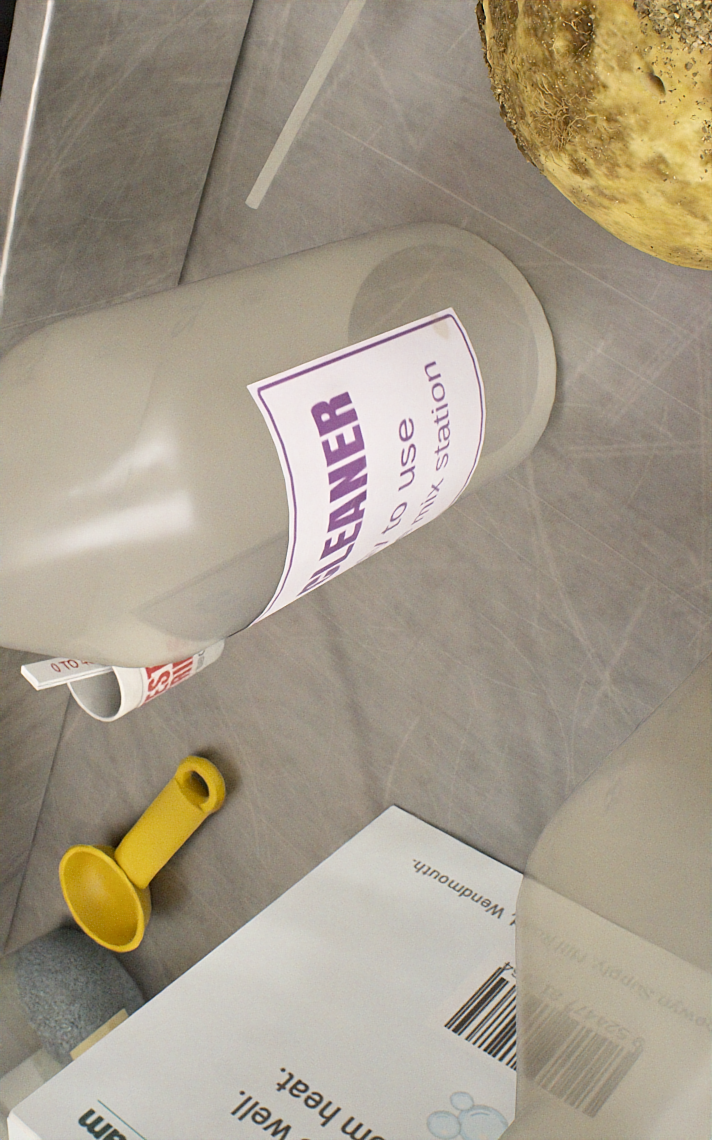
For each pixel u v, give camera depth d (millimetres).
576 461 381
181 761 550
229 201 445
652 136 225
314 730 497
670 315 347
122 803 606
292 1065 367
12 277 403
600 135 232
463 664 435
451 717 446
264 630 499
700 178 225
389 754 472
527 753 427
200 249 461
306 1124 348
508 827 443
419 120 383
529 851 439
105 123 392
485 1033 379
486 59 262
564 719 412
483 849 454
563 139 240
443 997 392
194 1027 380
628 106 224
